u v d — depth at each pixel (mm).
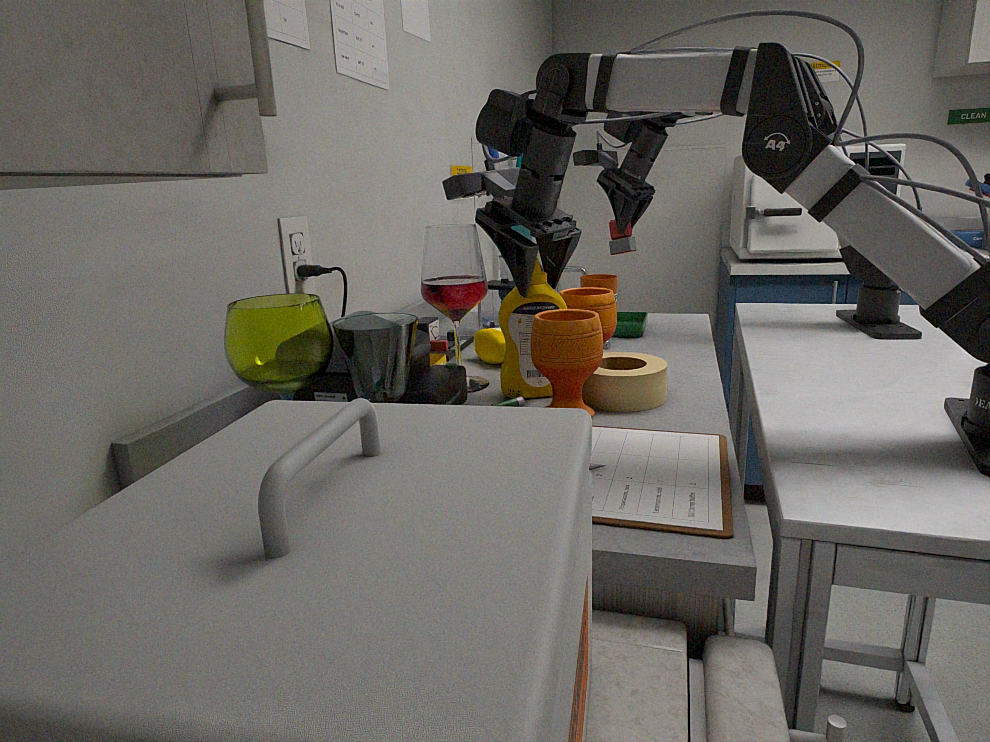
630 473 649
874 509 514
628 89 705
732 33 2495
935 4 2303
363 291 1144
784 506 524
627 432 755
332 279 1040
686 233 2739
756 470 2340
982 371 623
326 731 172
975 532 475
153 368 689
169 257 705
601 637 497
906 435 653
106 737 178
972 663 1603
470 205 1708
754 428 806
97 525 288
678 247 2763
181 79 353
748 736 408
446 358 1111
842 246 1088
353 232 1101
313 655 201
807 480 567
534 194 802
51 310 575
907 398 758
